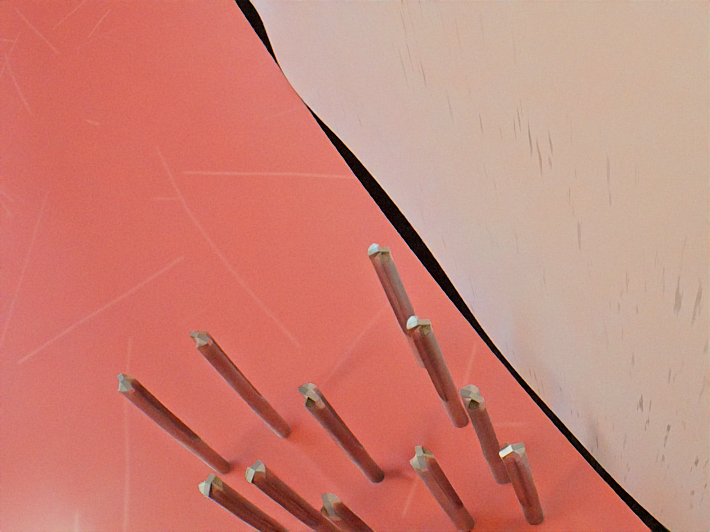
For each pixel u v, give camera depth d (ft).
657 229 0.666
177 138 1.824
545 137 0.768
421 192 1.392
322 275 1.573
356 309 1.520
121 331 1.462
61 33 2.095
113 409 1.340
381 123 1.421
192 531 1.185
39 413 1.322
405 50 1.031
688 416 0.839
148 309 1.503
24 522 1.182
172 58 2.011
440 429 1.346
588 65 0.628
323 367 1.430
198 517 1.204
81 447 1.280
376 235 1.640
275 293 1.541
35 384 1.364
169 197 1.704
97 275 1.553
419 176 1.338
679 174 0.595
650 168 0.625
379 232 1.645
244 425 1.337
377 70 1.254
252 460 1.289
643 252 0.710
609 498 1.249
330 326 1.492
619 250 0.751
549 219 0.870
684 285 0.680
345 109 1.631
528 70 0.728
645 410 0.938
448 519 1.225
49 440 1.285
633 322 0.815
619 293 0.806
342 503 0.914
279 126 1.847
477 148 0.956
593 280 0.849
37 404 1.335
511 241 1.029
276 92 1.921
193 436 1.171
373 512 1.231
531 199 0.887
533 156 0.819
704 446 0.854
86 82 1.958
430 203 1.361
